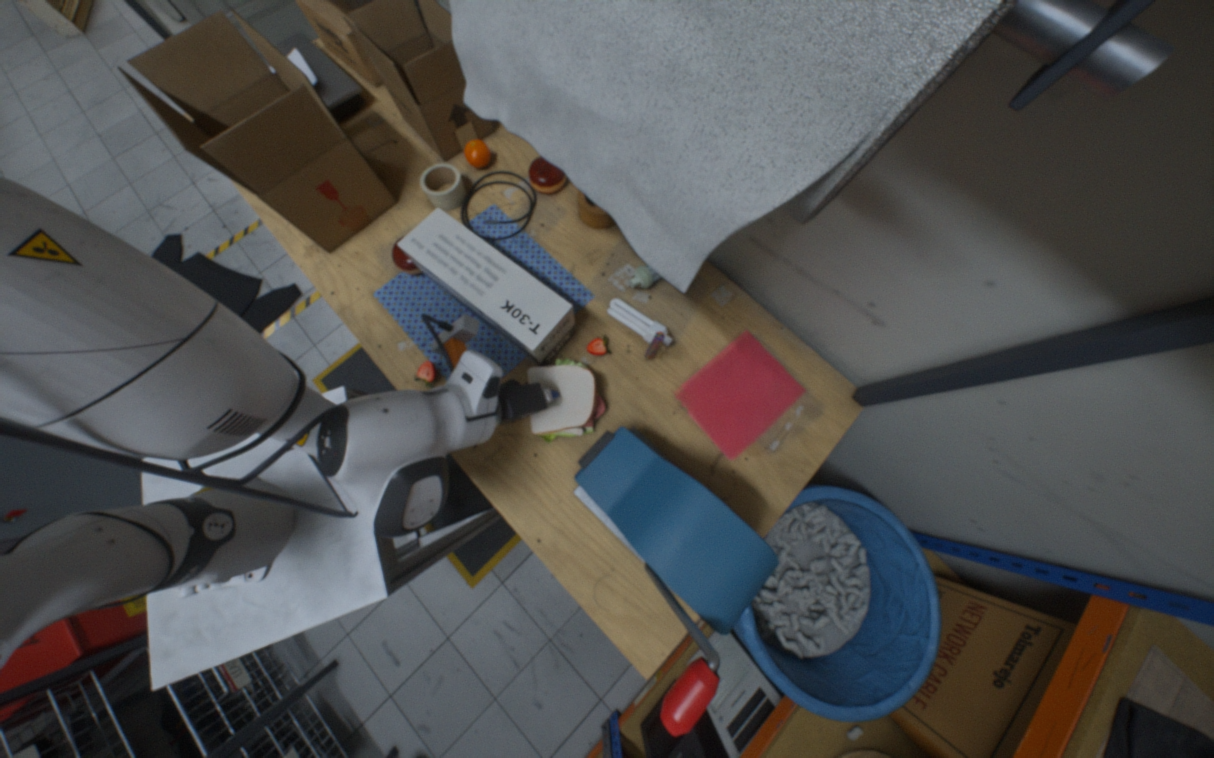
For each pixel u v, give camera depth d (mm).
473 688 1203
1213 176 225
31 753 609
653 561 358
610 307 674
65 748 684
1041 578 560
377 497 329
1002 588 738
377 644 1234
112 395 160
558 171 714
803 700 551
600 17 191
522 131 297
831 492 648
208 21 524
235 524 448
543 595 1294
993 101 282
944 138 322
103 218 1743
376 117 808
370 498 325
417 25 686
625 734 1093
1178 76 211
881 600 686
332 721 1163
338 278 682
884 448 720
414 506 347
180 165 1851
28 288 134
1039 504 521
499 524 1357
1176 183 239
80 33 2163
